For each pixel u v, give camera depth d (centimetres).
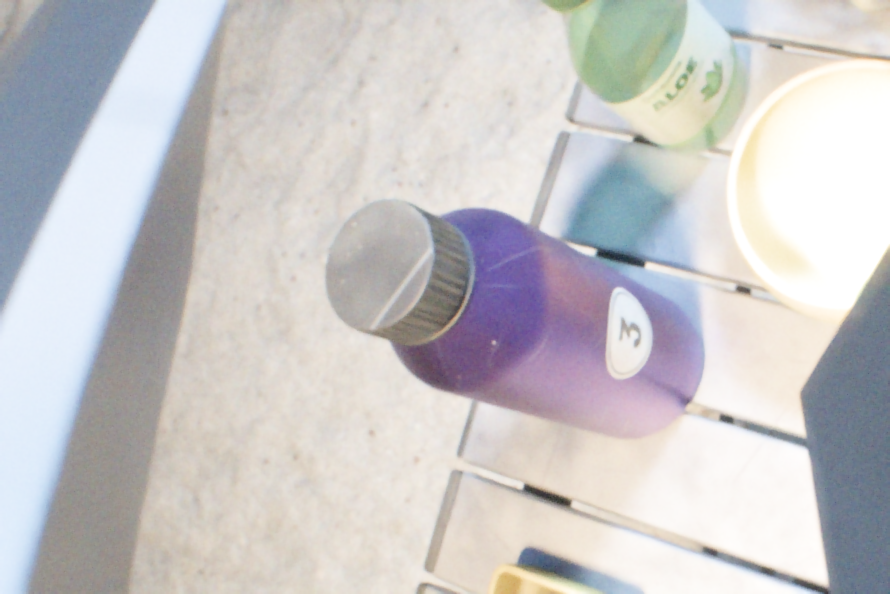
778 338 59.3
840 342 7.6
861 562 6.9
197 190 6.1
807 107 56.9
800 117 57.2
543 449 63.0
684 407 59.8
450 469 149.4
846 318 7.5
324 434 156.8
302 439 158.0
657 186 62.5
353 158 160.4
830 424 7.5
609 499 61.4
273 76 167.7
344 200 160.0
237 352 163.8
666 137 58.6
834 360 7.6
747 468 59.1
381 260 41.8
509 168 151.3
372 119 160.0
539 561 62.4
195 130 5.3
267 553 158.1
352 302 42.1
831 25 60.1
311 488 156.6
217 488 162.5
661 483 60.6
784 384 58.9
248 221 165.9
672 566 59.9
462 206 153.1
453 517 64.4
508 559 63.0
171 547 164.5
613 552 61.0
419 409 151.9
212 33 5.1
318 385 158.0
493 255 44.6
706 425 60.1
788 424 58.7
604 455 61.8
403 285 41.4
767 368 59.3
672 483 60.4
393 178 157.5
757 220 57.5
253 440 161.0
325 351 158.2
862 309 7.4
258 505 159.5
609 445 61.8
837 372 7.5
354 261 42.3
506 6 154.6
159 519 165.9
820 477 7.5
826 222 58.5
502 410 64.1
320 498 155.9
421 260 41.2
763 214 57.9
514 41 153.5
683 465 60.3
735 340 60.0
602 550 61.2
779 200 58.4
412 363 46.0
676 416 59.8
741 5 62.0
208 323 166.4
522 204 150.1
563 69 150.4
